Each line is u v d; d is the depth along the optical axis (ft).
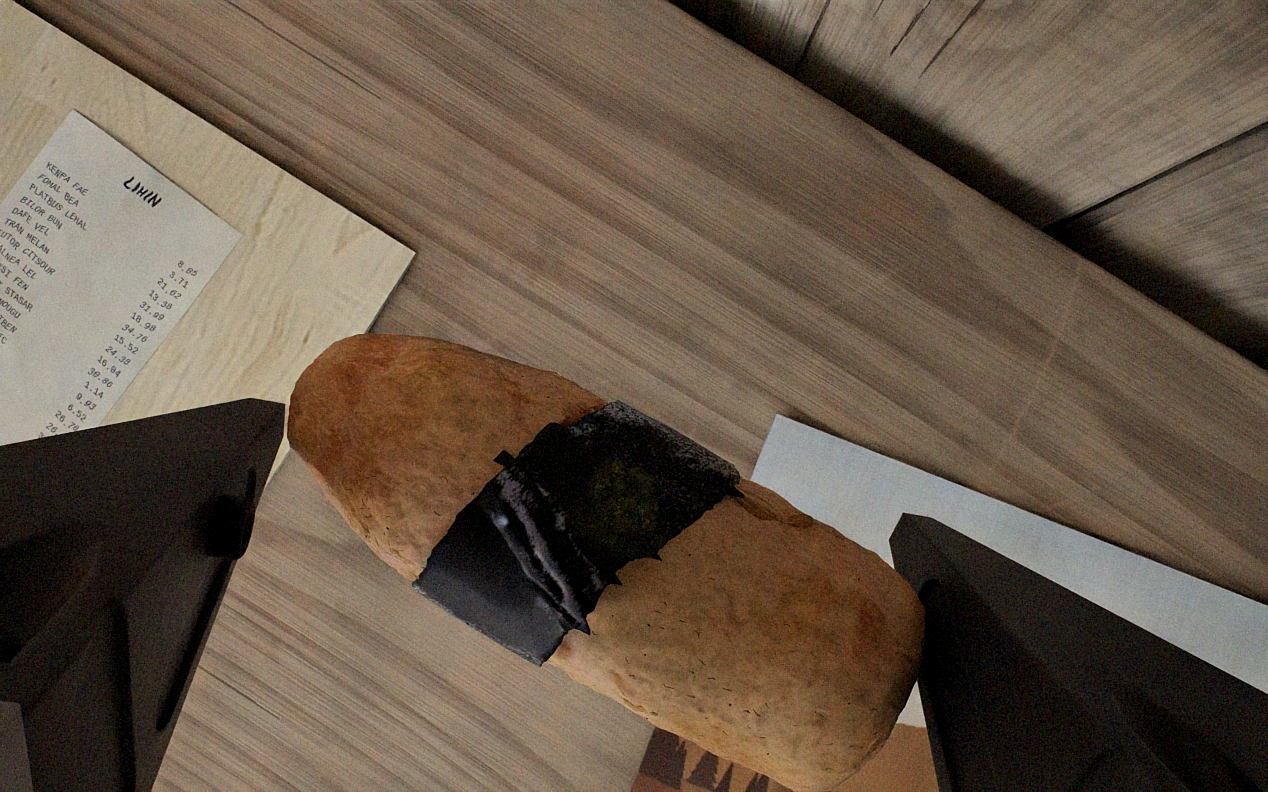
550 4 1.007
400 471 0.356
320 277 0.985
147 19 1.008
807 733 0.354
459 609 0.361
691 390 0.990
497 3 1.007
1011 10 0.782
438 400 0.361
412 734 0.977
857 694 0.354
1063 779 0.297
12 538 0.256
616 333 0.992
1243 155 0.784
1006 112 0.935
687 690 0.353
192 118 0.993
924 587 0.407
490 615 0.355
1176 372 0.988
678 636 0.351
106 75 0.995
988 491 0.984
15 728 0.190
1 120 0.994
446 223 0.998
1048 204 1.063
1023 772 0.317
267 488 0.988
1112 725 0.288
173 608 0.288
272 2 1.008
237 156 0.991
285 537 0.986
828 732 0.354
